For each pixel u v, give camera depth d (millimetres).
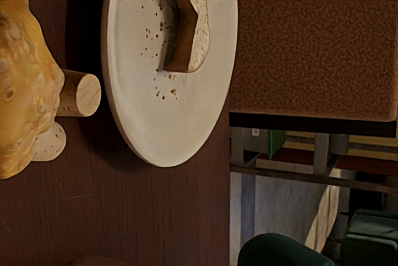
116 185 336
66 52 279
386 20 695
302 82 735
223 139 482
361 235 5334
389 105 717
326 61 722
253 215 3223
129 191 351
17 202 260
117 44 293
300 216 4278
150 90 338
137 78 322
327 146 2062
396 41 699
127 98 310
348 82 722
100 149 317
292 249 117
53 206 284
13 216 258
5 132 157
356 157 2531
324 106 735
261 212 3356
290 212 3984
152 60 336
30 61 157
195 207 446
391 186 1993
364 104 723
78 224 306
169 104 362
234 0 416
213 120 407
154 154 334
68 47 280
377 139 2482
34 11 255
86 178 308
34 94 160
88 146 306
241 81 752
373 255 5190
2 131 156
